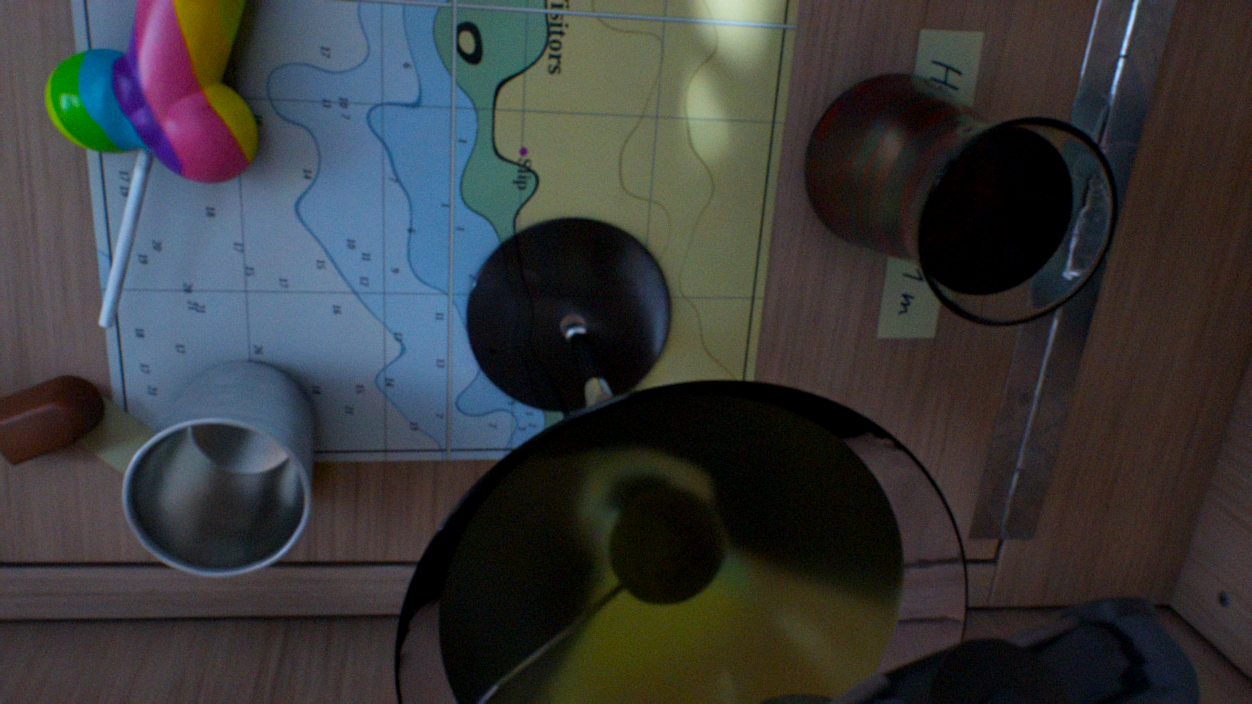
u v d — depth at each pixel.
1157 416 0.414
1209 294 0.398
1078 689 0.088
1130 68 0.360
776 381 0.379
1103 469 0.418
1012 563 0.427
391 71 0.319
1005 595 0.432
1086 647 0.091
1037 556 0.428
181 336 0.336
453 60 0.321
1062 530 0.425
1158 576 0.442
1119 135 0.368
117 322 0.331
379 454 0.362
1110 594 0.441
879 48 0.343
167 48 0.282
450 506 0.374
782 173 0.352
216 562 0.311
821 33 0.338
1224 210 0.386
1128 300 0.393
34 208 0.315
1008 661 0.084
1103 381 0.403
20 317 0.326
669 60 0.332
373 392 0.354
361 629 0.379
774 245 0.361
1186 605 0.439
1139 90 0.363
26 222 0.316
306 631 0.375
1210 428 0.420
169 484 0.322
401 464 0.365
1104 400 0.407
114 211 0.319
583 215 0.345
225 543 0.319
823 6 0.335
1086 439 0.411
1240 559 0.412
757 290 0.365
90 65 0.282
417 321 0.348
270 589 0.373
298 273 0.335
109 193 0.317
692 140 0.343
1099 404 0.407
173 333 0.335
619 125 0.337
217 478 0.344
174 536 0.312
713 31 0.332
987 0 0.344
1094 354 0.398
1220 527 0.422
